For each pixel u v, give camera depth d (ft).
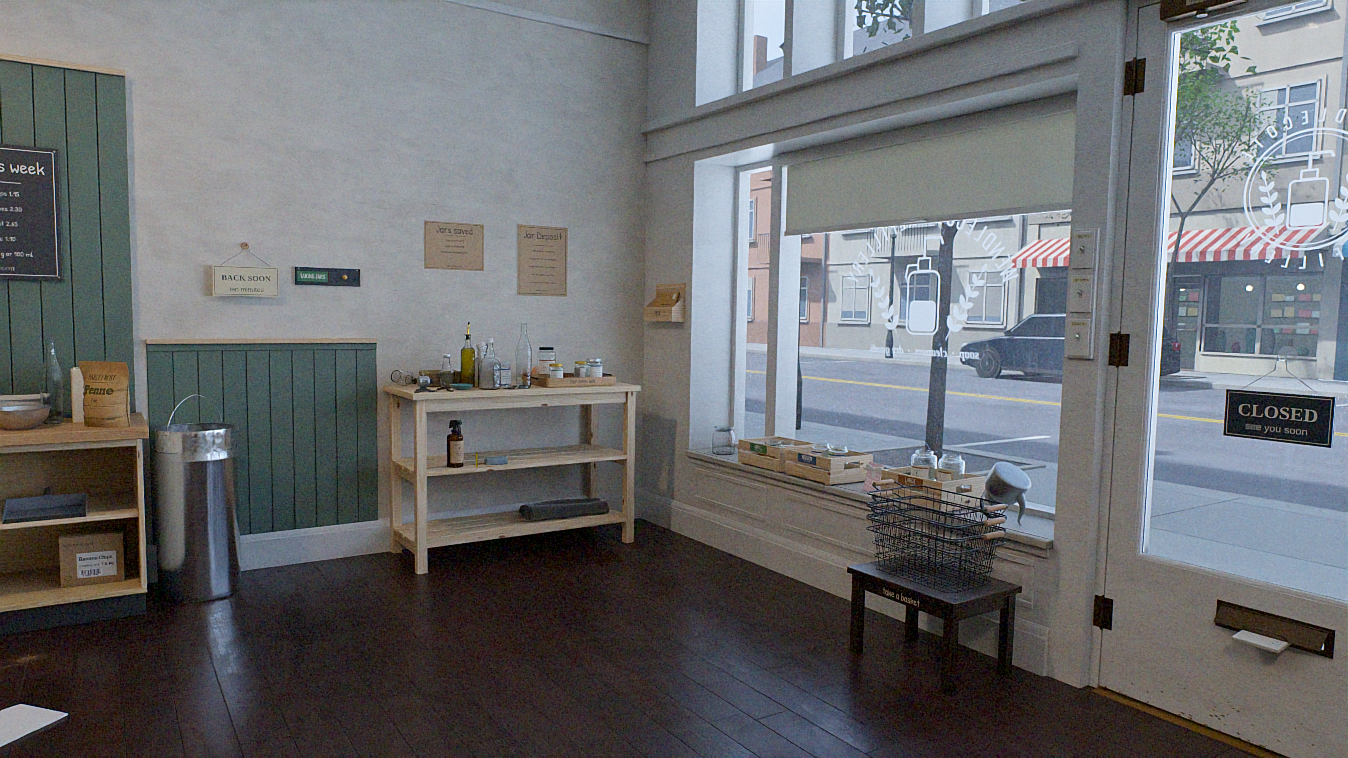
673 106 15.177
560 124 14.968
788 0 12.626
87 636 10.088
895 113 11.028
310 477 13.147
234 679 9.017
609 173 15.562
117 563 10.837
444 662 9.562
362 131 13.196
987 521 8.933
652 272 15.914
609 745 7.804
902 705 8.713
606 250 15.651
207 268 12.202
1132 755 7.781
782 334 14.271
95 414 10.303
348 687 8.885
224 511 11.499
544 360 14.300
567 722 8.225
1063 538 9.286
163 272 11.913
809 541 12.621
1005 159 10.649
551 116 14.865
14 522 9.982
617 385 14.397
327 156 12.952
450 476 14.388
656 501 15.945
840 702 8.756
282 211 12.674
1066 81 9.304
